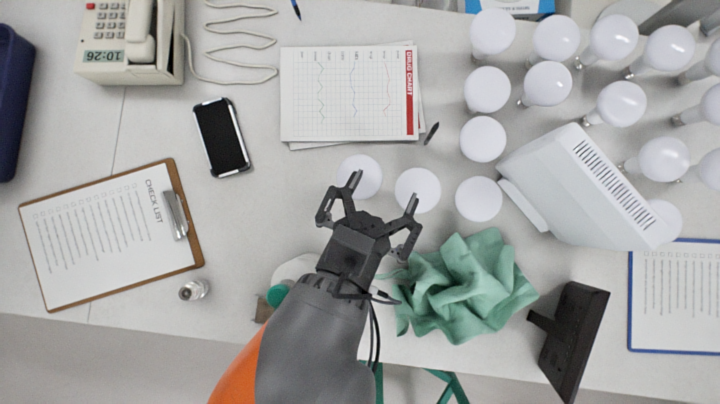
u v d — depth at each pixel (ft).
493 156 1.675
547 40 1.683
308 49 2.001
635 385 1.966
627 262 1.993
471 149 1.668
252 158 2.016
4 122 1.899
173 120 2.024
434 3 2.729
